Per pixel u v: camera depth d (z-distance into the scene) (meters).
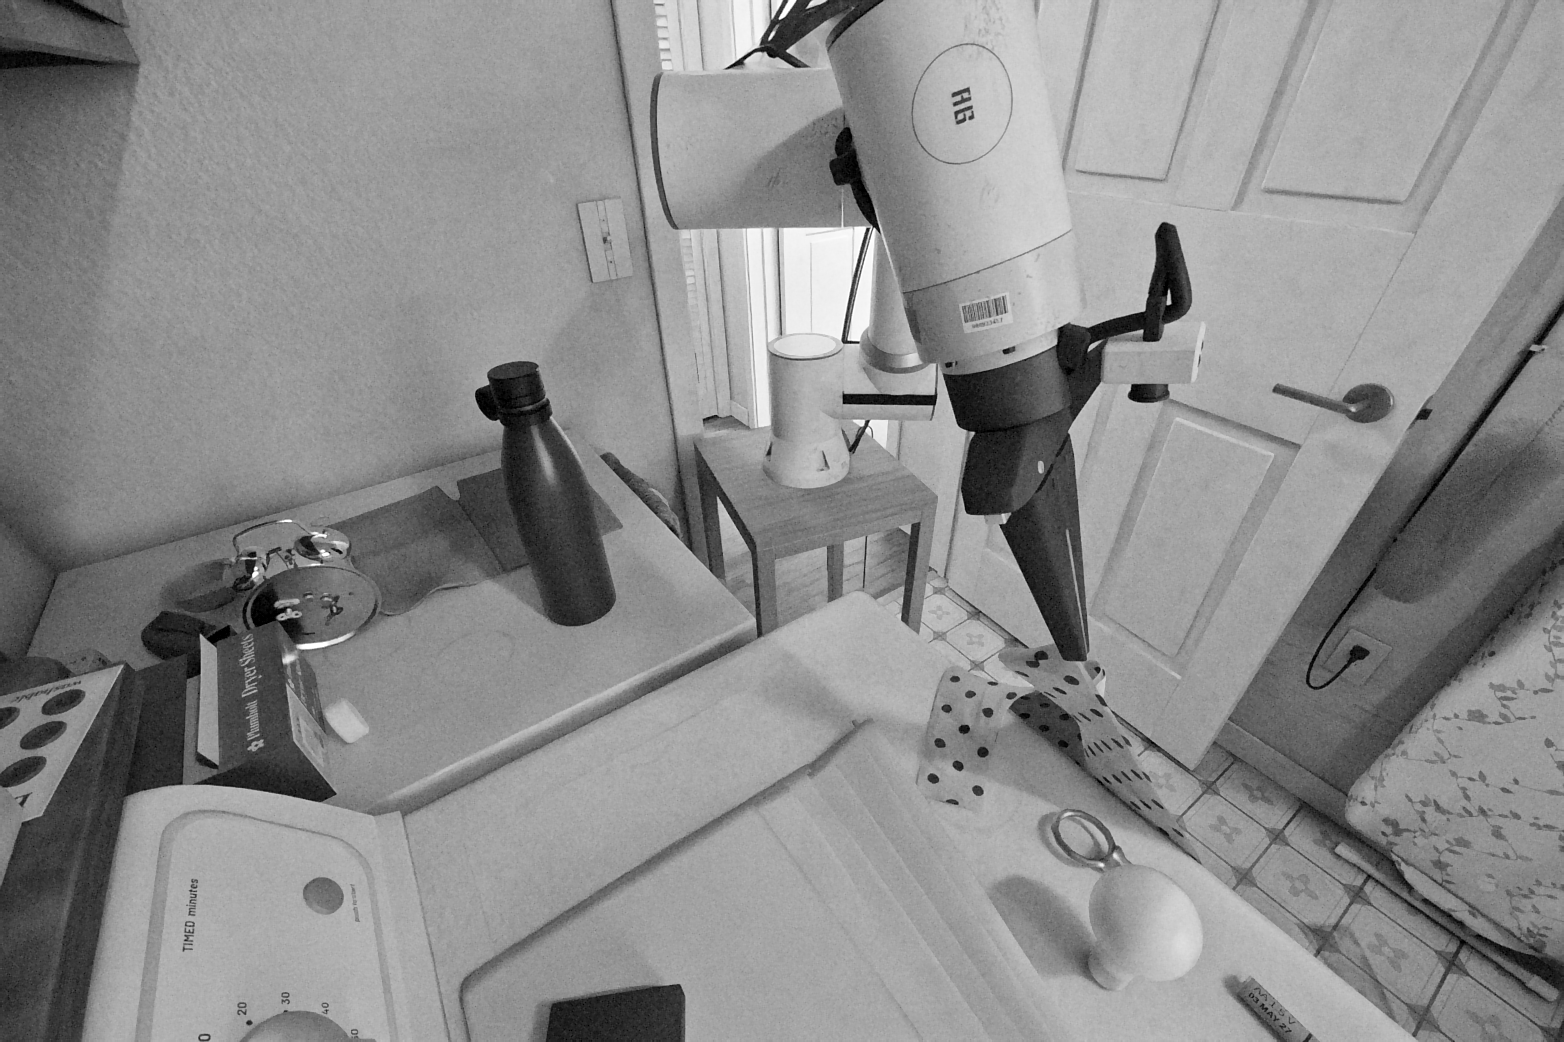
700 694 0.620
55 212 0.659
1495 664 1.045
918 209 0.254
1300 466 1.123
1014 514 0.309
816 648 0.666
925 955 0.418
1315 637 1.344
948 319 0.272
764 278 2.689
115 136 0.658
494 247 0.898
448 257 0.872
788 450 1.017
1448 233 0.878
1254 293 1.091
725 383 3.129
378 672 0.650
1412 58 0.855
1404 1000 1.174
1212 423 1.234
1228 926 0.442
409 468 0.976
